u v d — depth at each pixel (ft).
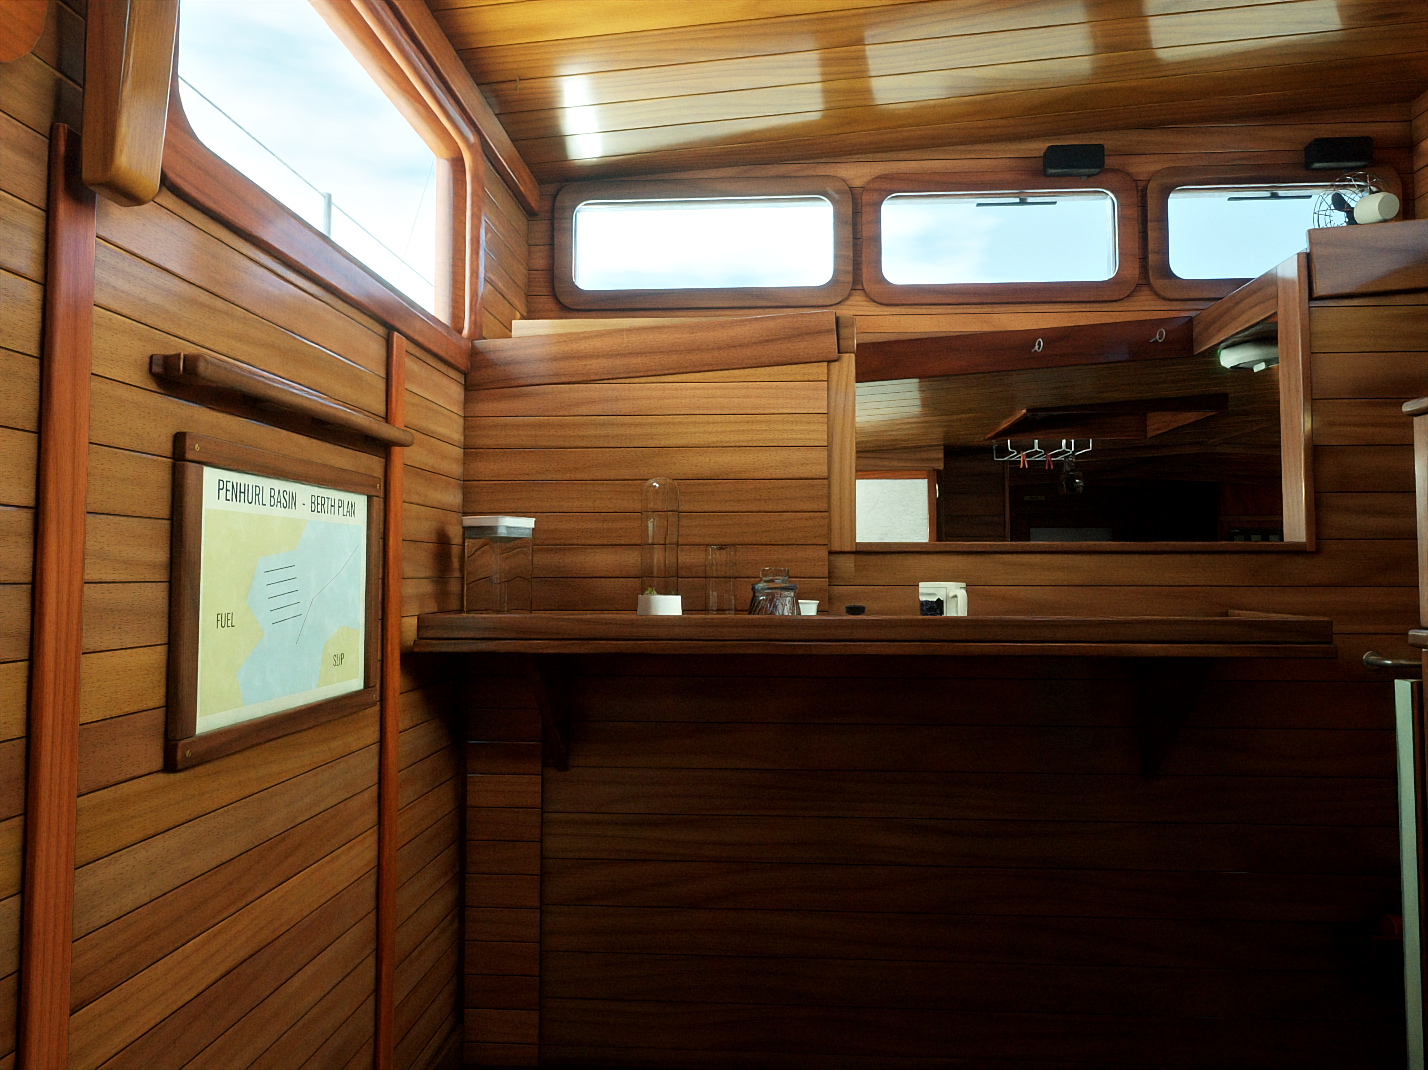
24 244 2.547
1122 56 6.288
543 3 5.290
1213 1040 5.640
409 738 5.182
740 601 5.904
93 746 2.799
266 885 3.739
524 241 7.537
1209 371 8.188
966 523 12.727
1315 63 6.558
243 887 3.579
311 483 4.010
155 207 3.082
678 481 5.966
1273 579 5.746
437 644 4.959
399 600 4.934
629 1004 5.868
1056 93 6.731
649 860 5.904
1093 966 5.704
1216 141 7.342
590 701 5.975
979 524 12.716
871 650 4.815
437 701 5.606
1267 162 7.309
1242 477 17.477
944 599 5.356
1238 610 5.611
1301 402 5.767
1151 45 6.175
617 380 6.022
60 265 2.617
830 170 7.524
